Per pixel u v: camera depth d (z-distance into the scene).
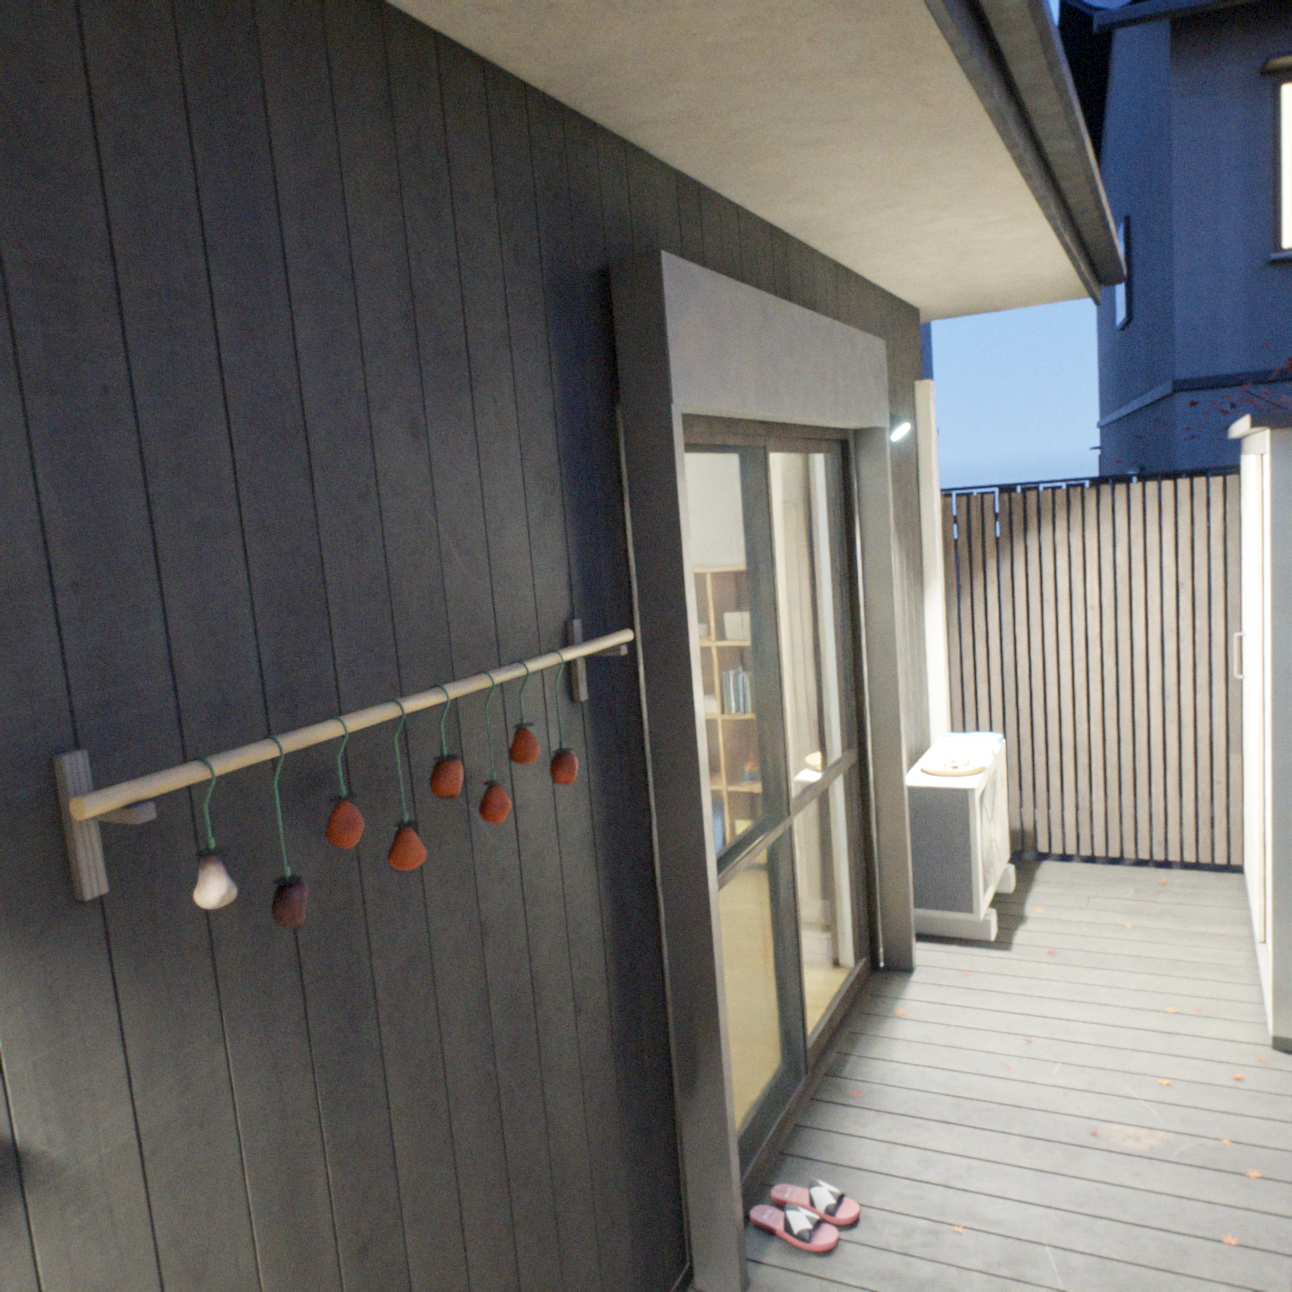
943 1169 2.910
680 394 2.249
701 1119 2.462
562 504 2.094
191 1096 1.298
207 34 1.341
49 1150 1.135
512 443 1.940
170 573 1.281
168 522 1.280
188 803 1.300
